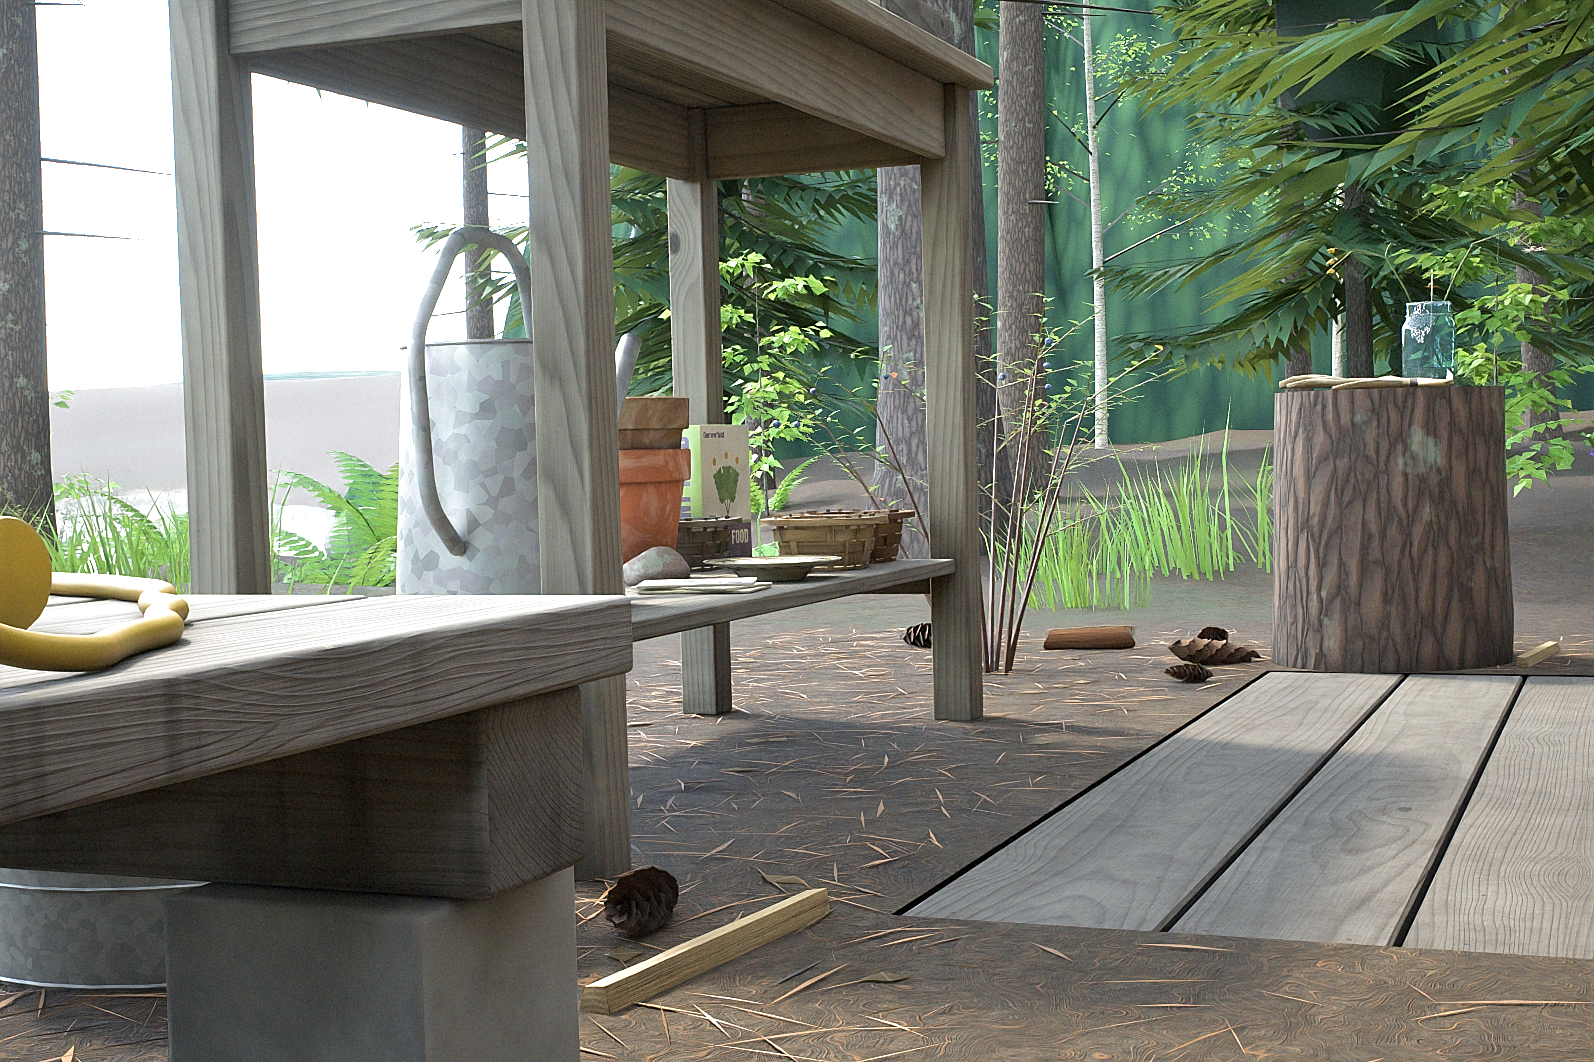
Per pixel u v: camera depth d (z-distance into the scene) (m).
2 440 14.667
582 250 1.611
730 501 2.555
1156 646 3.360
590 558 1.621
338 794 0.930
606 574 1.639
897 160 2.537
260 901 0.924
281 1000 0.917
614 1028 1.218
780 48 2.021
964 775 2.110
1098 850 1.714
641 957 1.387
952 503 2.515
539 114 1.619
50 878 1.332
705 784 2.099
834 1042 1.177
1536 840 1.706
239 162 1.757
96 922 1.329
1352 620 2.927
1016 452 16.370
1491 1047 1.134
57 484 15.432
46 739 0.639
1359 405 2.915
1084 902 1.523
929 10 2.414
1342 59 9.794
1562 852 1.655
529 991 0.972
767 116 2.598
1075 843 1.746
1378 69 19.355
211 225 1.740
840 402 36.815
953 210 2.496
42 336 14.901
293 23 1.719
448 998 0.906
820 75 2.119
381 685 0.808
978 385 9.479
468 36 2.135
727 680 2.678
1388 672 2.913
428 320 1.728
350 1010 0.903
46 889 1.332
